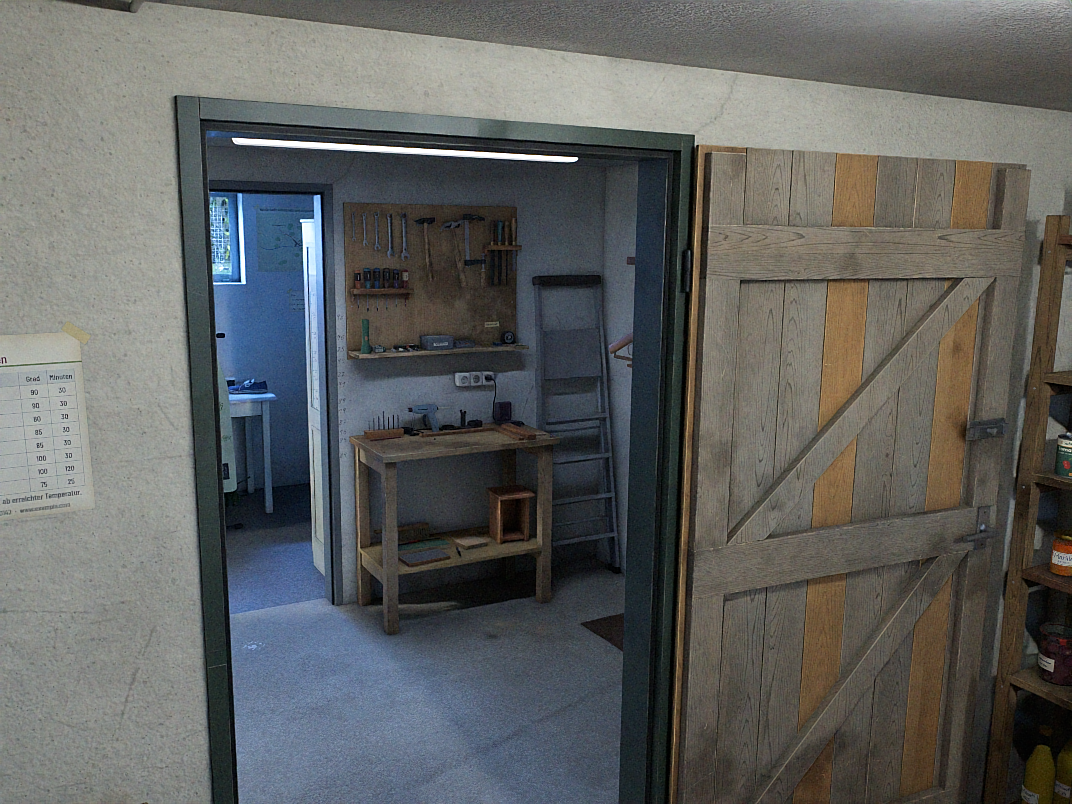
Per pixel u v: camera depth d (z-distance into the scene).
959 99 2.413
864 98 2.255
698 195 2.017
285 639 4.244
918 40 1.711
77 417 1.537
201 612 1.688
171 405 1.605
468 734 3.457
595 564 5.258
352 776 3.182
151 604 1.643
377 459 4.179
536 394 4.898
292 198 6.511
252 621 4.436
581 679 3.895
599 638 4.293
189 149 1.544
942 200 2.313
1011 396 2.718
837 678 2.439
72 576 1.574
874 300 2.275
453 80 1.753
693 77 2.009
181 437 1.622
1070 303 2.782
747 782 2.367
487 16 1.562
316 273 4.441
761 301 2.134
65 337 1.509
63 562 1.563
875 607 2.453
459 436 4.536
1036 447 2.589
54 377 1.511
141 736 1.672
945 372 2.416
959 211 2.342
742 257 2.057
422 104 1.731
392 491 4.194
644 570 2.231
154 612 1.648
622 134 1.936
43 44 1.430
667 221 2.058
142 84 1.504
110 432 1.565
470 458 4.866
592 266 5.032
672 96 1.991
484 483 4.930
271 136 1.667
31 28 1.419
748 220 2.082
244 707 3.634
